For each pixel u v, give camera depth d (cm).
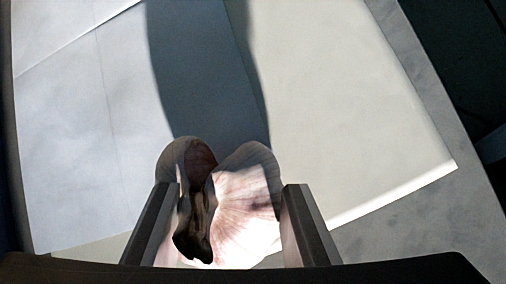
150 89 19.9
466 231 13.2
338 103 16.5
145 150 18.9
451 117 14.7
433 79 15.4
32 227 20.1
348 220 14.8
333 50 17.3
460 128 14.5
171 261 10.4
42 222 19.9
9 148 22.6
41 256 6.1
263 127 17.2
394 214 14.4
